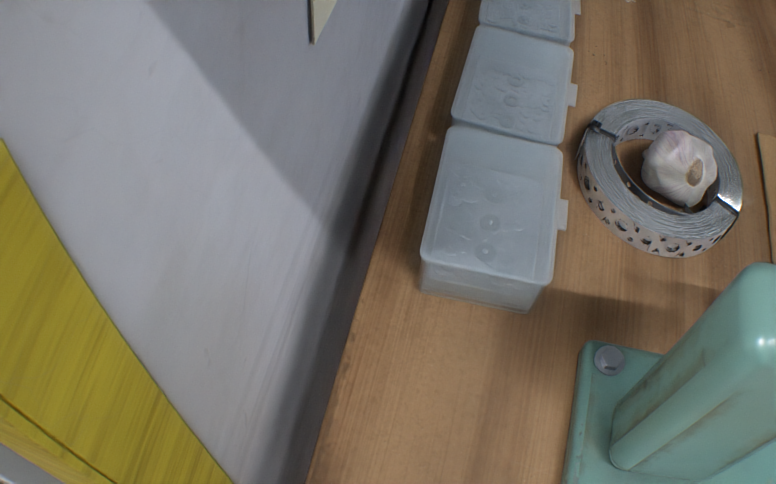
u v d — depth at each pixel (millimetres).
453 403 410
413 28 655
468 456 391
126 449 176
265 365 352
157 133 168
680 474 347
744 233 495
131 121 152
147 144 164
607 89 572
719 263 478
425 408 407
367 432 397
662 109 523
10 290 109
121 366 166
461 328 438
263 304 322
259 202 278
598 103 561
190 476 241
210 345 252
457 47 588
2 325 108
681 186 475
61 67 116
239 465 335
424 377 418
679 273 471
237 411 312
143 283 180
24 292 114
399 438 396
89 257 146
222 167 224
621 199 471
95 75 130
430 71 568
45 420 128
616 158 493
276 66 256
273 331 355
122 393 169
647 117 517
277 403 404
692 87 586
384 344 429
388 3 475
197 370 242
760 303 230
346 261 567
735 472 365
